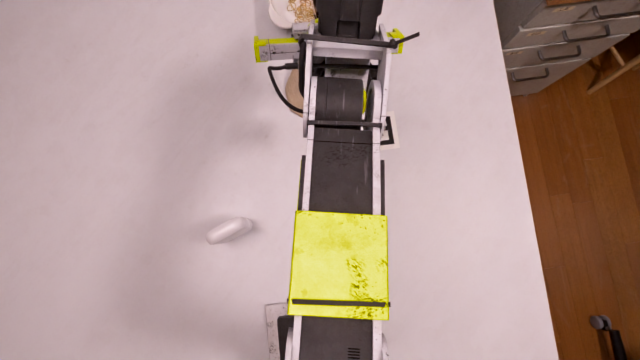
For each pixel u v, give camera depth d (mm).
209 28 745
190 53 737
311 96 283
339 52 297
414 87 733
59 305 667
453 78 737
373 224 253
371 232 251
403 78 736
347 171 271
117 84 726
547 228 1411
